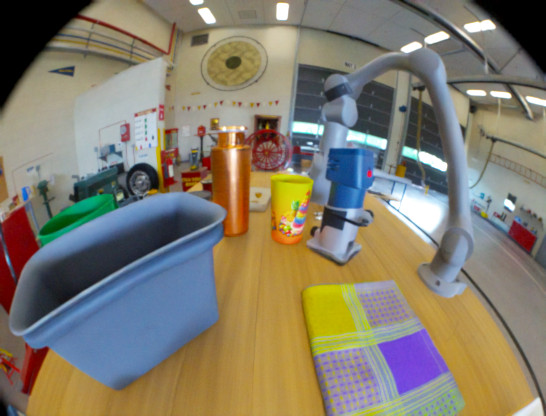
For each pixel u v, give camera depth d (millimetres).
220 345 201
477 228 3978
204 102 5693
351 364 181
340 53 4572
